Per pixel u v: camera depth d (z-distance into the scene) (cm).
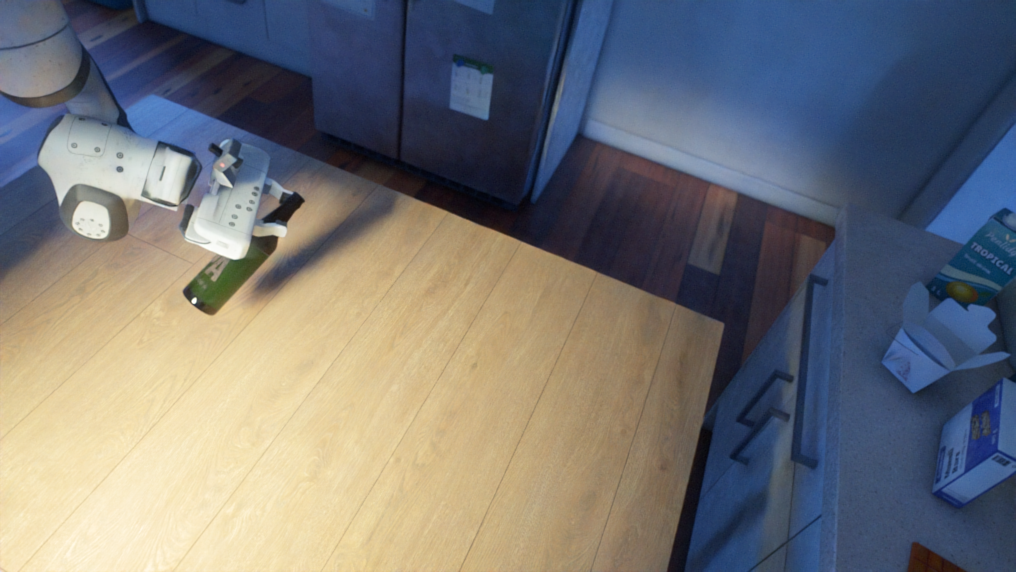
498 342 108.2
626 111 284.7
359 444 92.3
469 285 115.9
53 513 79.9
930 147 244.4
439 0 203.7
